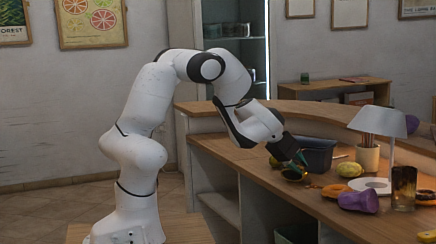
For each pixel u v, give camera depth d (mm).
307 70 5385
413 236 1878
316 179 2418
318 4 5248
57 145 4779
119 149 1722
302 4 5172
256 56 4818
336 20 5328
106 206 4401
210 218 3352
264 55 4695
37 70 4575
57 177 4849
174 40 4741
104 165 4958
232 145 2944
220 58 1796
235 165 2650
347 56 5490
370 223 1980
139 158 1667
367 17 5430
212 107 3190
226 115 1960
